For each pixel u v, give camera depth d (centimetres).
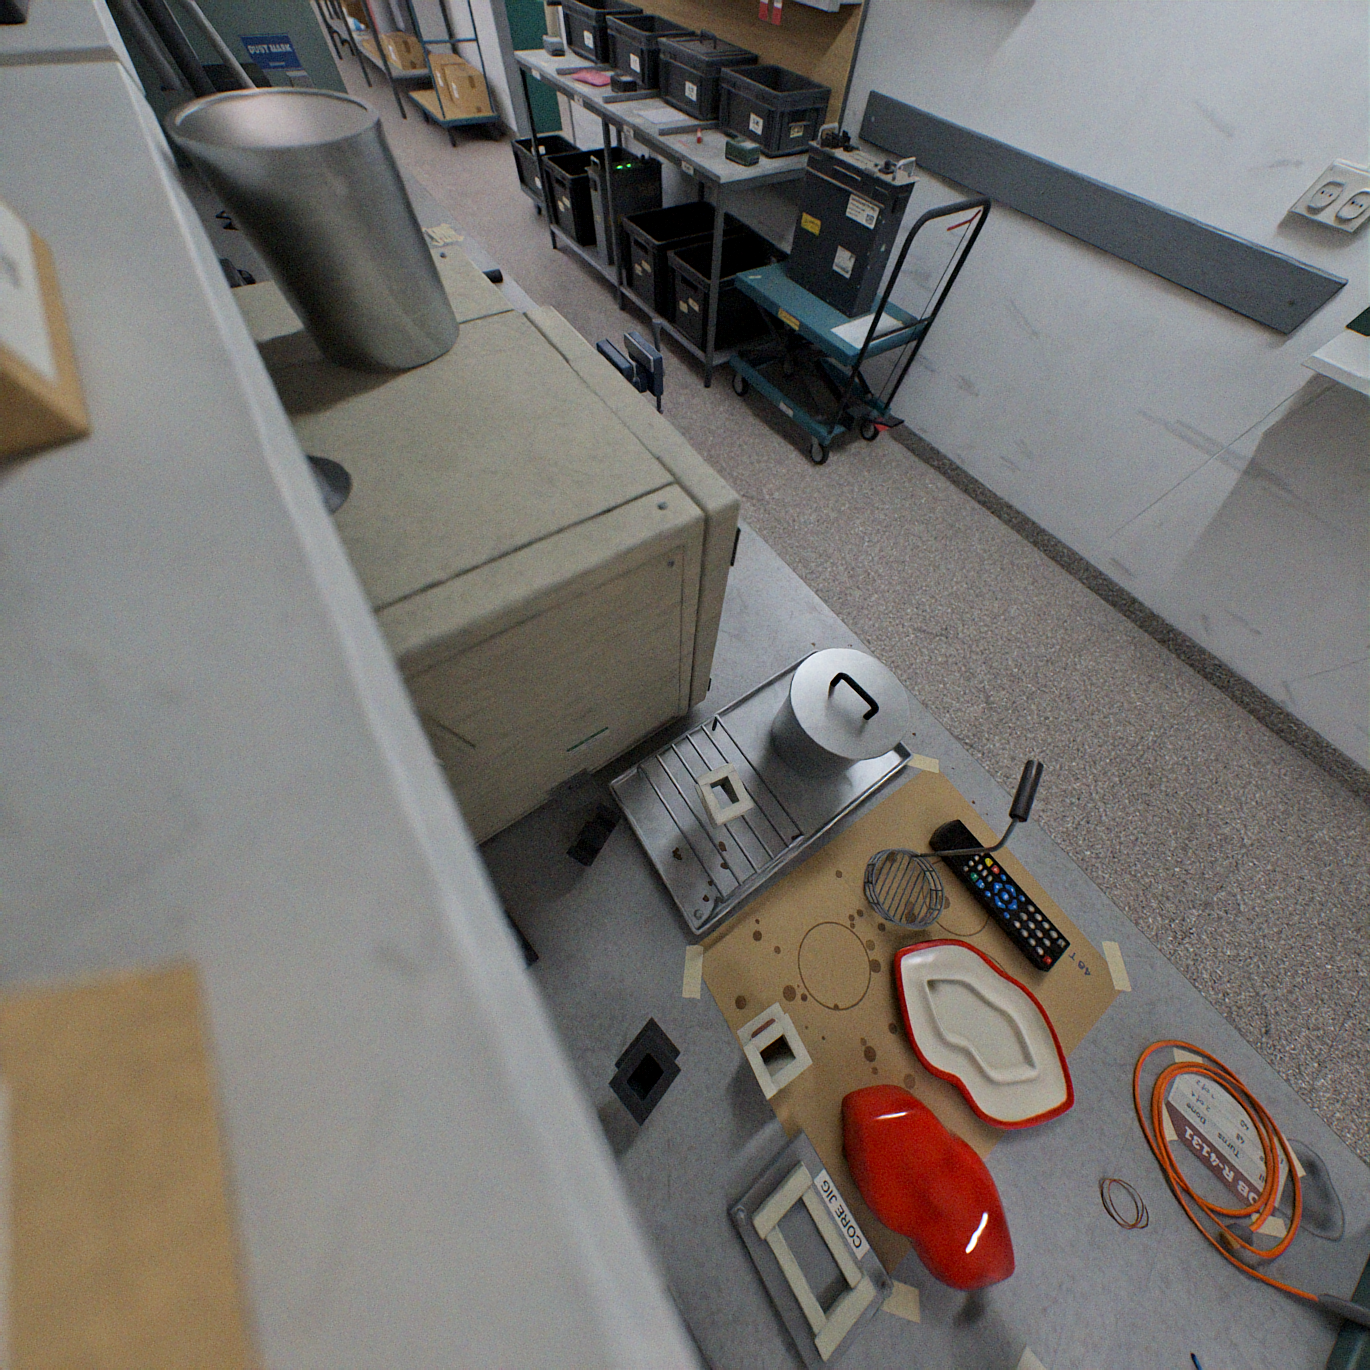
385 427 26.9
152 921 6.7
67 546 9.7
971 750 153.3
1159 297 135.2
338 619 9.3
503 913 44.8
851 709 44.8
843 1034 43.0
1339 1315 35.5
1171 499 155.7
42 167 18.3
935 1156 35.9
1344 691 144.2
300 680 8.6
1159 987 46.5
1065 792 148.2
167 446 11.3
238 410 12.1
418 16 432.5
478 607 21.3
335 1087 5.9
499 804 41.6
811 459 218.5
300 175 21.3
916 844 51.7
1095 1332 35.2
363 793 7.7
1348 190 102.2
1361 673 139.2
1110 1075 42.8
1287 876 139.6
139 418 11.7
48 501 10.2
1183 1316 35.9
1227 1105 42.2
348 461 25.4
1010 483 196.9
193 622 9.0
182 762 7.7
